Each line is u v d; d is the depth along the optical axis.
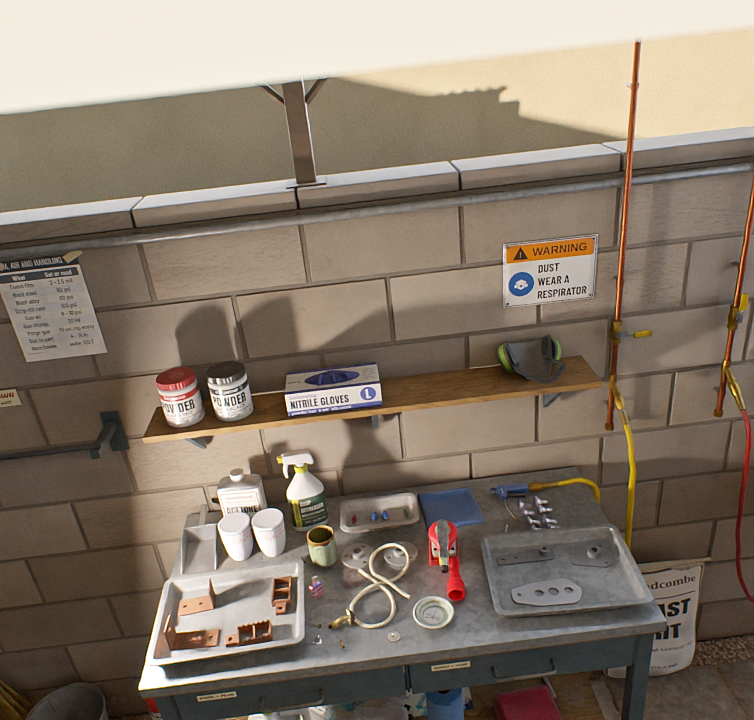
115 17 0.210
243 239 1.666
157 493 1.998
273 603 1.644
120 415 1.869
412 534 1.840
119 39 0.213
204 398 1.863
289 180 1.710
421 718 2.079
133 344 1.774
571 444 2.022
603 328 1.849
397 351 1.837
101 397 1.839
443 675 1.553
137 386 1.831
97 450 1.730
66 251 1.625
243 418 1.734
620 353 1.889
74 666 2.312
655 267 1.777
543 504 1.896
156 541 2.087
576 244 1.730
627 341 1.872
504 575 1.667
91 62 0.216
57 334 1.745
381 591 1.665
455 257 1.726
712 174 1.645
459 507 1.913
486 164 1.664
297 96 1.569
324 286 1.736
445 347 1.842
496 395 1.714
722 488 2.143
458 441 1.988
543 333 1.843
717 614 2.412
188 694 1.522
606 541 1.736
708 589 2.351
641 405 1.975
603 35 0.231
